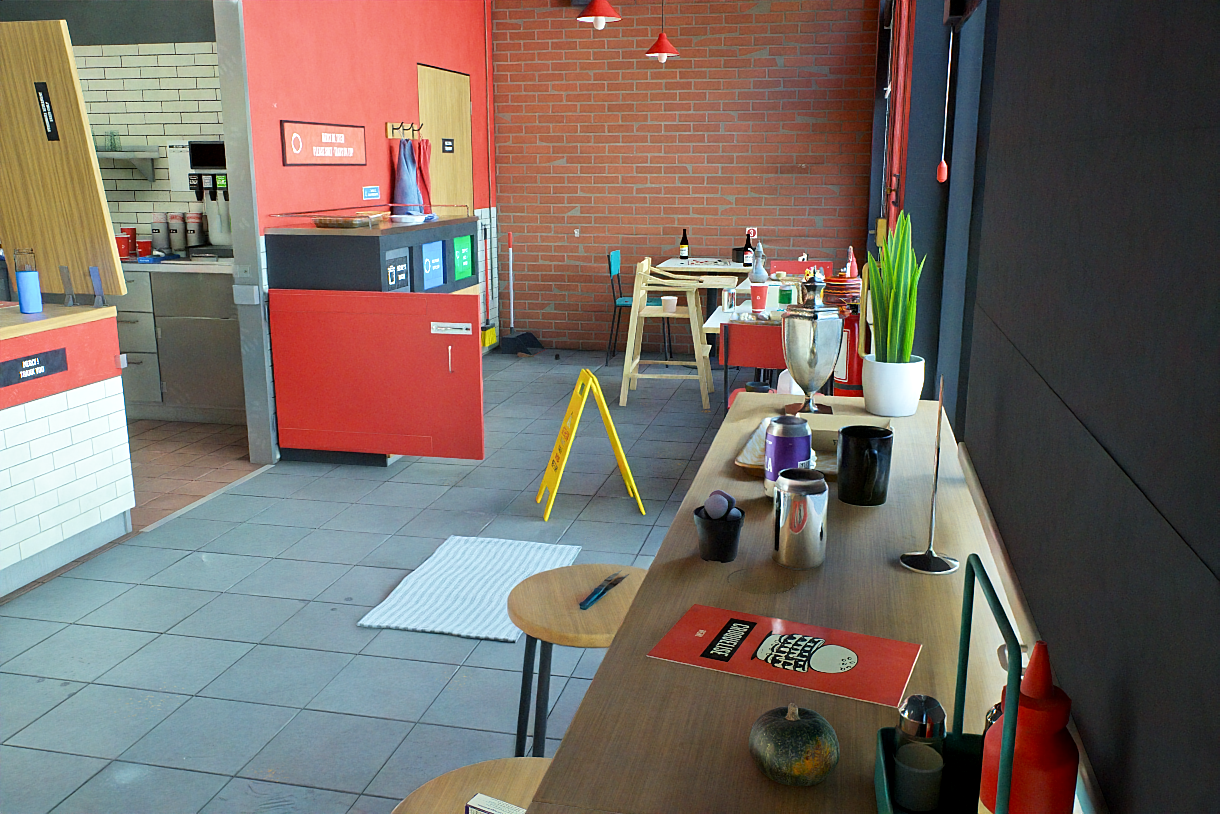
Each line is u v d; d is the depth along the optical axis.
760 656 1.060
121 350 5.889
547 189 8.051
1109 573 0.721
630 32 7.663
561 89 7.863
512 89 7.943
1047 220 1.021
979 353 1.475
